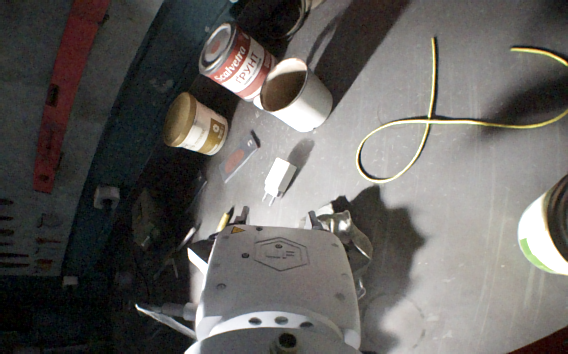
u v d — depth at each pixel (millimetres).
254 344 80
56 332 1539
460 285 218
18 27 296
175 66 503
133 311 833
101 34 369
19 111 413
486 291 199
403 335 251
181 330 156
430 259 242
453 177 232
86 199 740
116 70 435
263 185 437
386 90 292
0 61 323
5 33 292
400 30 278
